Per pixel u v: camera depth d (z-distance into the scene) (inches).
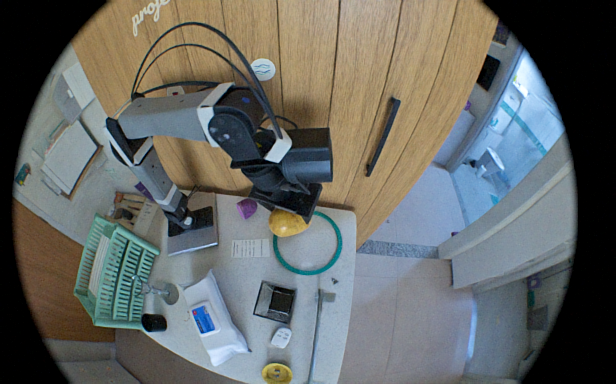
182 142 17.59
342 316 16.91
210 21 5.89
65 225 18.27
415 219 55.18
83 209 25.91
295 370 13.90
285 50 8.54
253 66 9.80
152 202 24.44
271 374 13.50
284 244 21.10
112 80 7.65
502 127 45.46
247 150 7.51
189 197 23.34
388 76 8.72
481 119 36.10
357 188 20.72
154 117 5.97
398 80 8.70
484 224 27.86
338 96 11.34
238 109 5.92
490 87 23.94
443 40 4.23
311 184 13.24
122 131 6.39
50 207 12.18
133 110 5.89
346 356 35.86
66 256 17.72
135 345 31.51
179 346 14.28
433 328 36.13
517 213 16.74
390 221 55.07
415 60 6.74
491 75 19.35
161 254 20.15
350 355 35.91
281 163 8.87
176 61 8.51
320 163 8.19
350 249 20.64
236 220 22.68
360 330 39.41
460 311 36.71
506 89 16.73
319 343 15.50
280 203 12.45
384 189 19.81
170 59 8.16
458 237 38.98
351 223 22.27
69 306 14.14
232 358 14.38
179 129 6.70
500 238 23.31
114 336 30.10
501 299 32.93
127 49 5.36
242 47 8.31
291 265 19.88
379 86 9.68
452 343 31.31
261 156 7.88
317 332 14.56
